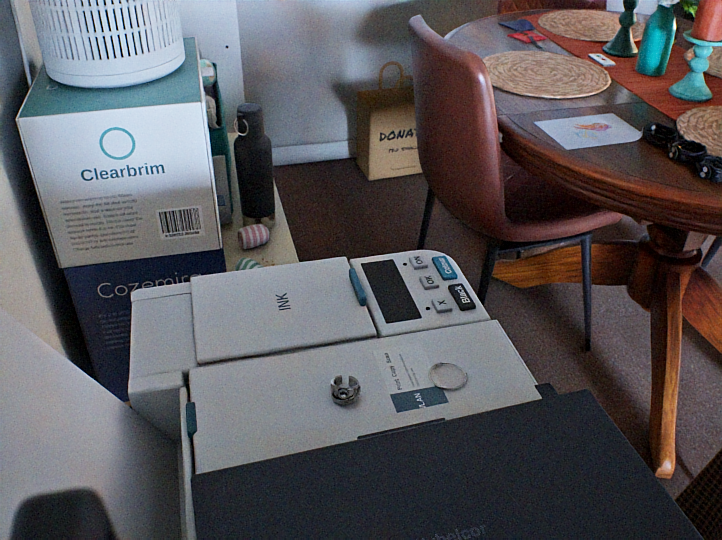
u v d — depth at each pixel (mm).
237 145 1315
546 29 2136
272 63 2752
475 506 387
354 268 638
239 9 2601
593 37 2063
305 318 571
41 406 419
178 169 807
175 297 604
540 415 445
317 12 2680
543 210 1789
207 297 593
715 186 1308
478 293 1793
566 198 1836
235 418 484
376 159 2851
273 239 1399
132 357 541
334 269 629
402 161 2896
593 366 1980
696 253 1831
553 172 1471
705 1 1558
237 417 485
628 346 2051
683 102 1659
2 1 808
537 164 1505
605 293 2266
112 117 753
